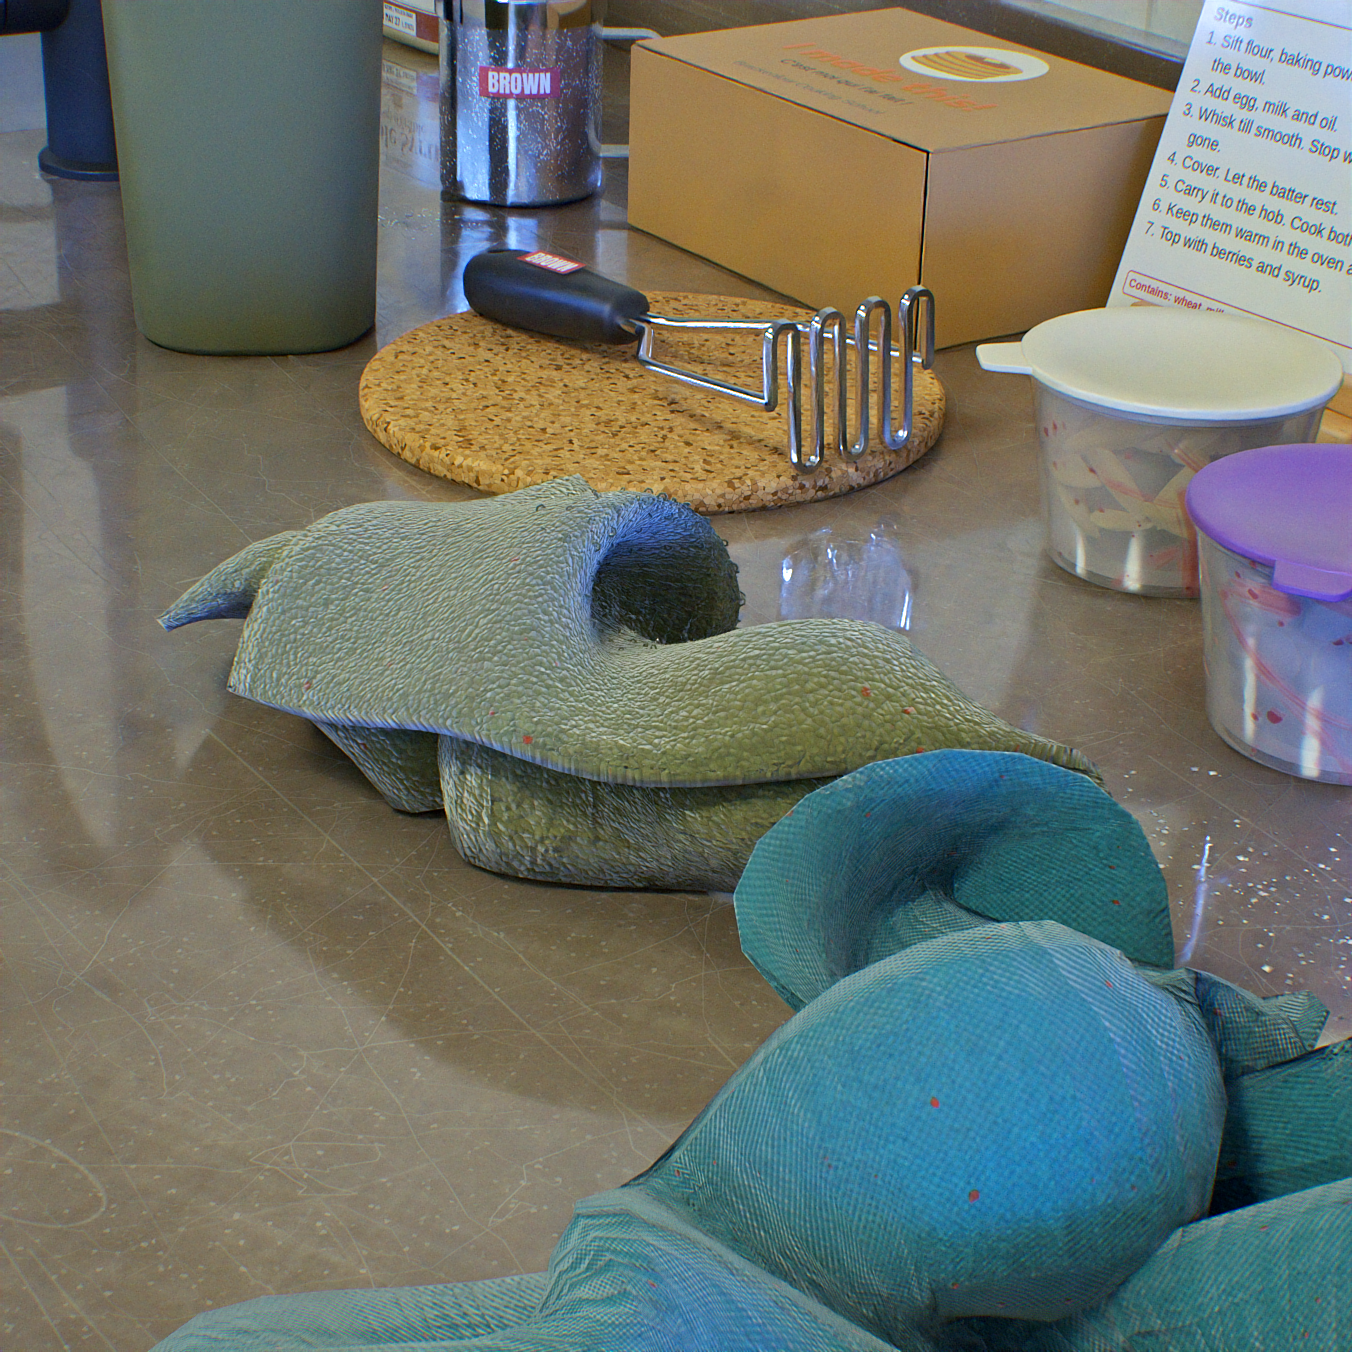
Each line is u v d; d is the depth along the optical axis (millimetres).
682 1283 408
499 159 1107
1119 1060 434
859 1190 430
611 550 648
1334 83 916
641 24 1352
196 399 907
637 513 651
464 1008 579
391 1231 510
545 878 622
